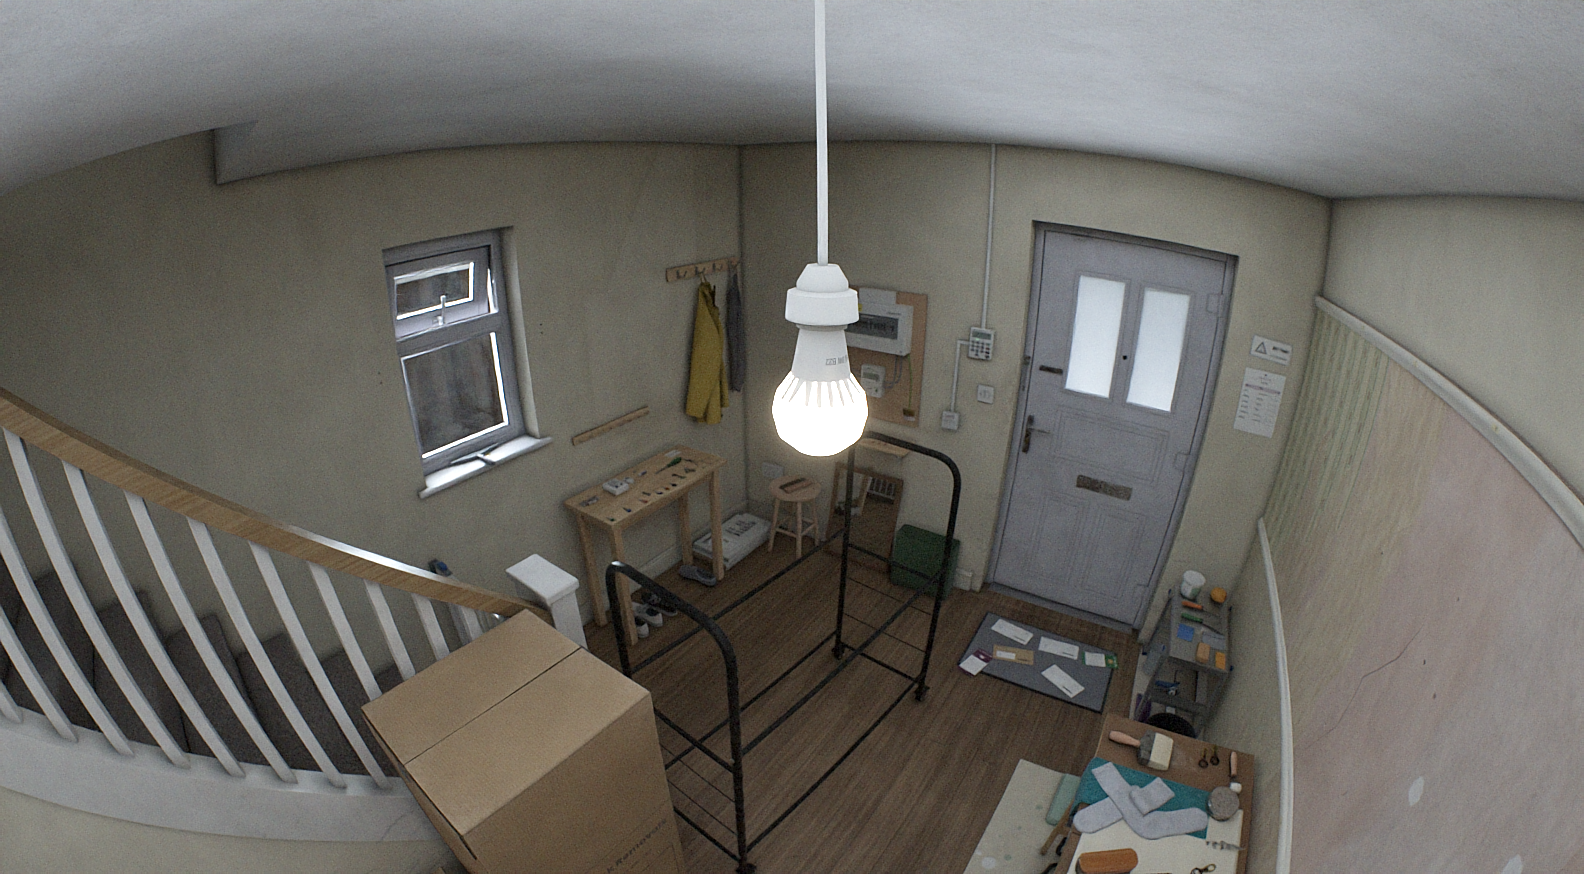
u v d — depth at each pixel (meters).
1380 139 0.579
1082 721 2.415
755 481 4.167
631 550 3.417
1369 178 0.932
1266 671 1.589
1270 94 0.626
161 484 0.720
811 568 3.688
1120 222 2.287
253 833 0.871
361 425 1.988
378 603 1.167
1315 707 1.081
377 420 2.040
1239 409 2.197
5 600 0.717
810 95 1.442
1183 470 2.562
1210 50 0.534
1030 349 2.875
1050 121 1.526
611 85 1.185
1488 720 0.349
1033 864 1.785
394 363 2.049
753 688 2.784
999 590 3.391
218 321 1.442
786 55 0.962
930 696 2.680
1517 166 0.281
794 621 3.238
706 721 2.592
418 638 2.360
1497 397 0.519
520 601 1.530
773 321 3.627
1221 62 0.566
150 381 1.273
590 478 3.041
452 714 1.128
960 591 3.414
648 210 2.911
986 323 2.857
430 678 1.219
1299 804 0.925
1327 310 1.657
